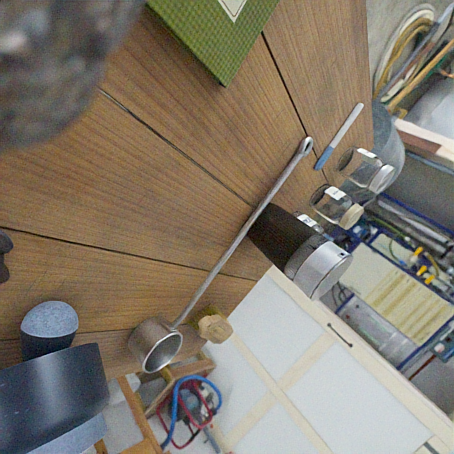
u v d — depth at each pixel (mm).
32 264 281
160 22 219
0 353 327
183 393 2308
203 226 428
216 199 406
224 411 2658
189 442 2117
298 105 392
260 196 479
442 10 2120
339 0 322
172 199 350
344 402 2183
